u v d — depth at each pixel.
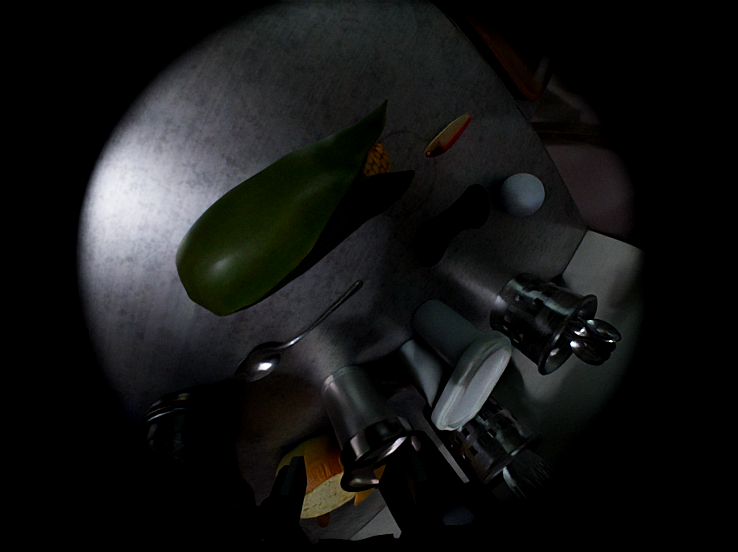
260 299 0.134
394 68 0.160
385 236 0.213
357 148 0.130
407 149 0.189
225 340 0.188
